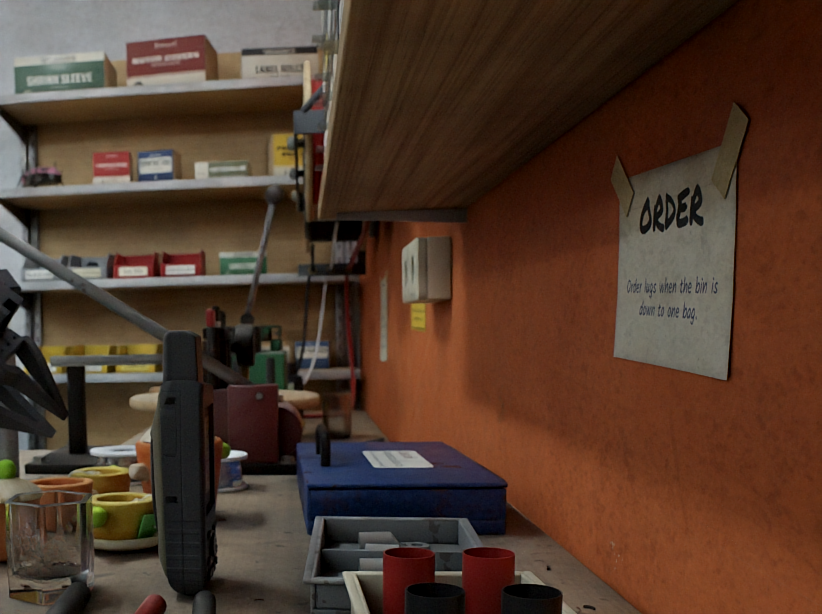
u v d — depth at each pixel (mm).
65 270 1055
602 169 588
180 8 3169
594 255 610
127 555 658
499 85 524
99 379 2927
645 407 520
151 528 666
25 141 3263
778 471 367
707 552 436
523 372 817
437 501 693
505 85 523
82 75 2935
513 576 432
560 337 696
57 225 3284
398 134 656
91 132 3237
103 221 3256
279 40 3123
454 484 690
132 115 3144
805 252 343
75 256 3036
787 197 356
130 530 657
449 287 1203
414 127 633
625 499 554
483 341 999
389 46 450
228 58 3139
